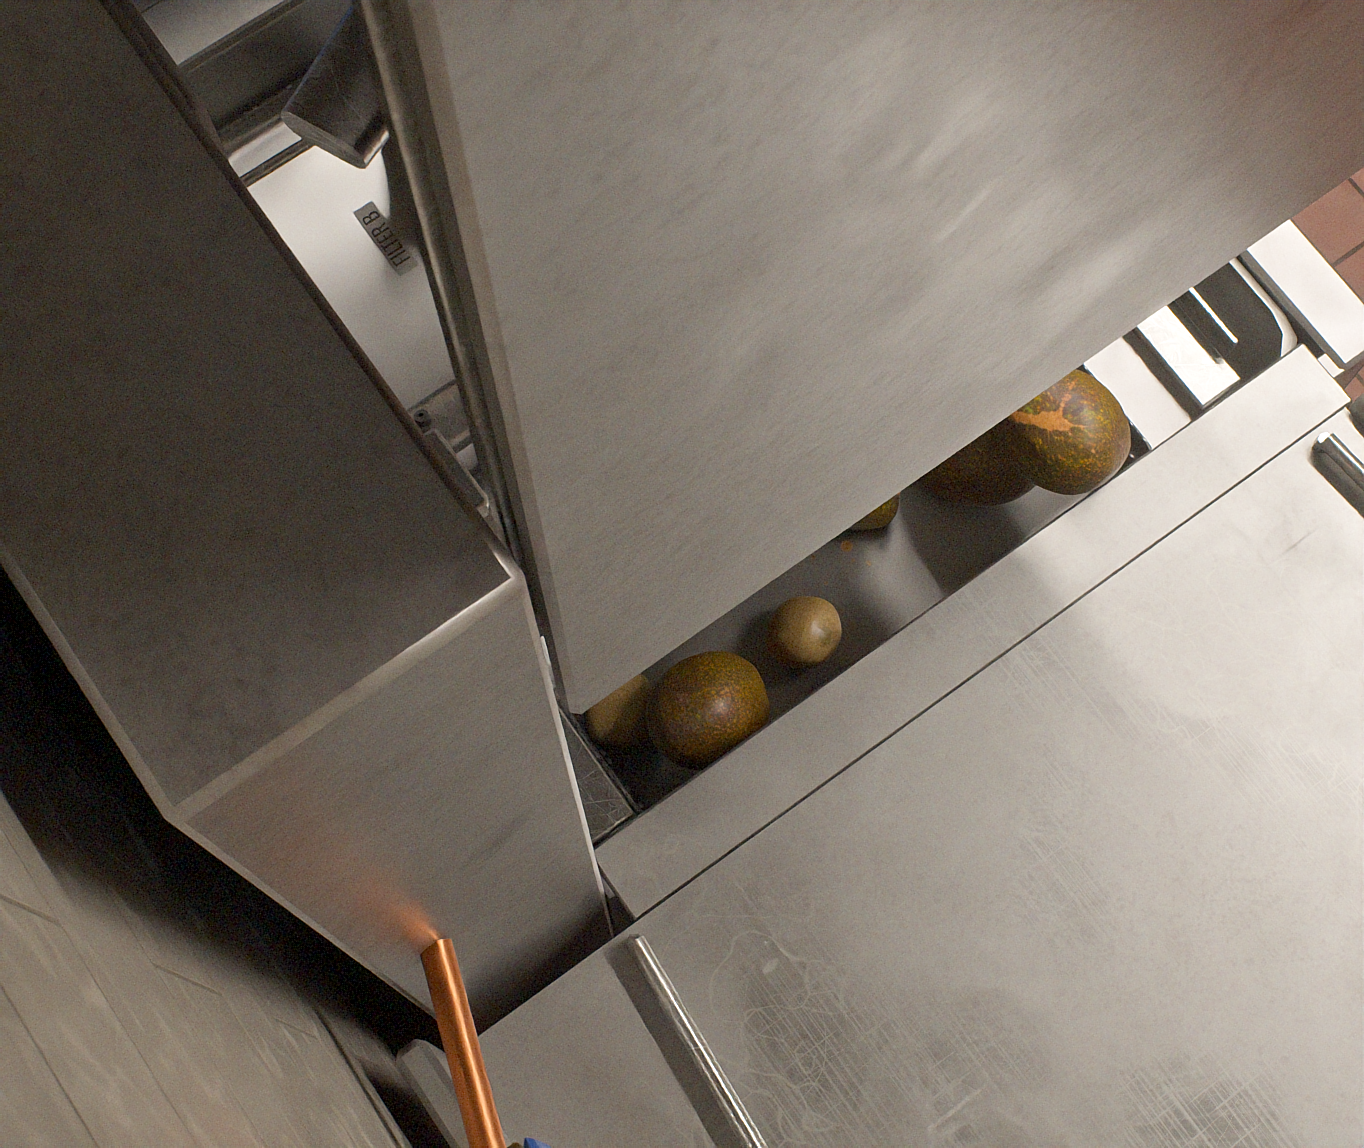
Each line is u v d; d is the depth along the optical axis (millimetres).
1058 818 1192
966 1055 1152
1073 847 1187
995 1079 1148
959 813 1193
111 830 738
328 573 574
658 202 427
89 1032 493
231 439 585
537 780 794
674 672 1243
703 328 507
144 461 583
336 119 752
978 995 1162
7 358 592
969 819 1192
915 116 479
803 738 1205
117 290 598
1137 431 1348
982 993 1162
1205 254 790
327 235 1408
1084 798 1196
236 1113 610
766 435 619
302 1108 744
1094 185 618
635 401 520
